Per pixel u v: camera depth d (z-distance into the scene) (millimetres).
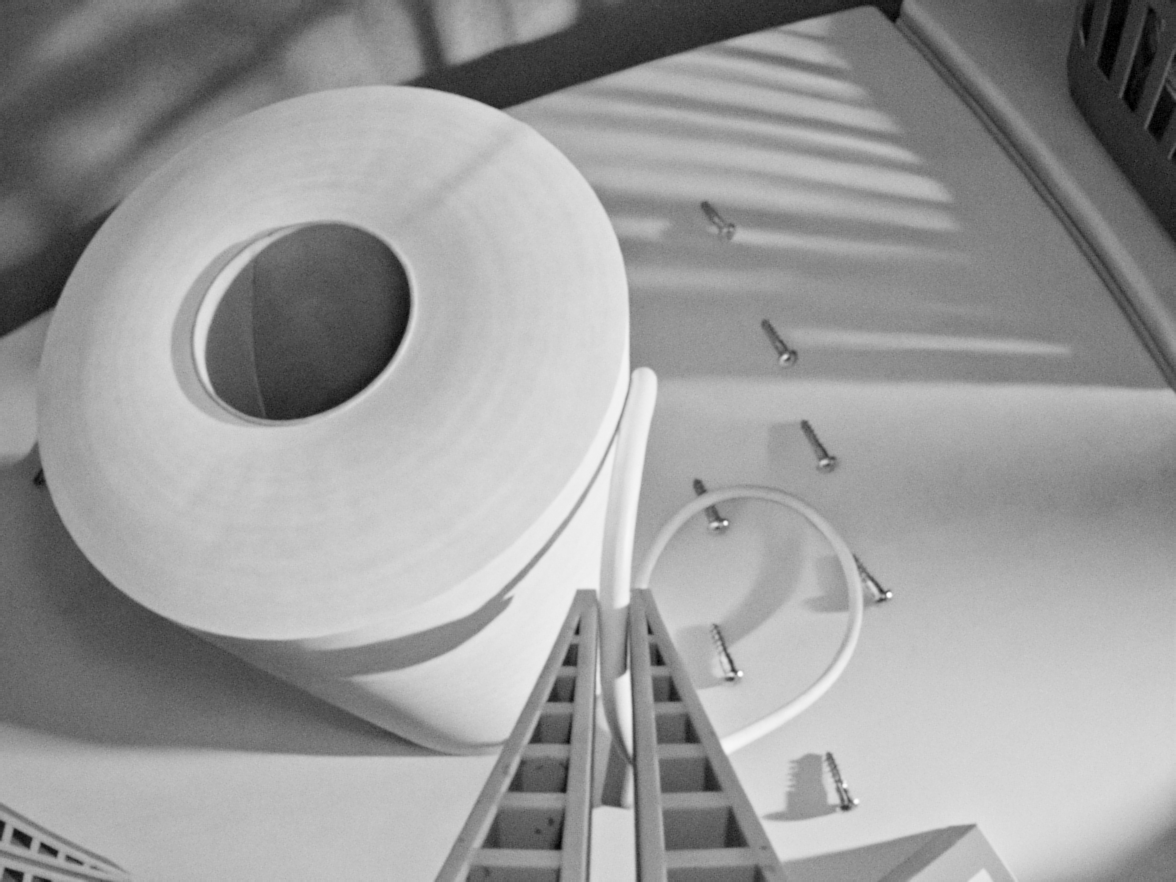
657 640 148
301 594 150
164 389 167
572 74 640
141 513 157
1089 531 380
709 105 487
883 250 444
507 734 307
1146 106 399
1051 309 427
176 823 347
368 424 162
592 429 159
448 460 158
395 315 209
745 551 387
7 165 471
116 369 170
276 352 208
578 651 145
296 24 501
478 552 152
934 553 381
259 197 185
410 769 356
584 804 103
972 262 440
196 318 173
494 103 635
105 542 155
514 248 175
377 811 350
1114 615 363
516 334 168
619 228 456
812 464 401
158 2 436
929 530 386
